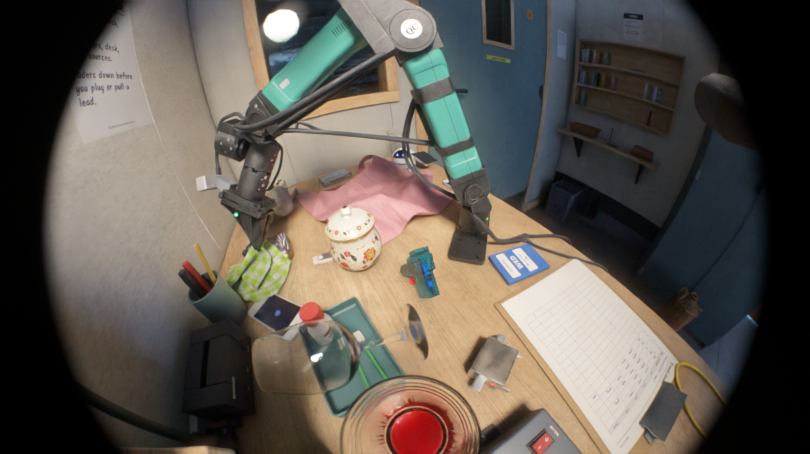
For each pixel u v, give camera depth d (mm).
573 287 294
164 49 201
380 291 342
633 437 95
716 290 392
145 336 136
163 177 255
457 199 359
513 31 781
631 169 1051
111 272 110
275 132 262
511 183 1474
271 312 304
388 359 247
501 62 881
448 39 716
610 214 1429
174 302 221
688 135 554
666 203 850
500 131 1150
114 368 69
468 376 223
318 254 426
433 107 271
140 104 167
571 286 297
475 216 369
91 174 85
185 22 251
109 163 117
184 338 212
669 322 599
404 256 403
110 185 121
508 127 1161
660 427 79
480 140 1121
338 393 212
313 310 238
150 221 207
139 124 173
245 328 285
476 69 856
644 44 539
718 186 345
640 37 532
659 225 938
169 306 206
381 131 853
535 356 224
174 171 294
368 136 311
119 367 76
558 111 1298
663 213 889
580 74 1047
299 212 576
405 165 739
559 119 1354
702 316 467
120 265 128
